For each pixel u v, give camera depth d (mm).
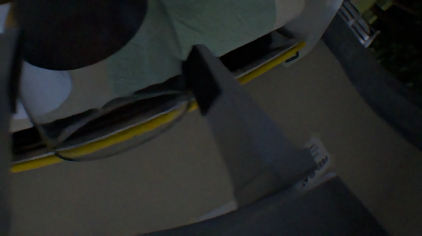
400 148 629
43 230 497
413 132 653
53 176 618
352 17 1593
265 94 801
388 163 599
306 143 668
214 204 574
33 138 522
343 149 631
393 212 527
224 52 559
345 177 574
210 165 657
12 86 78
